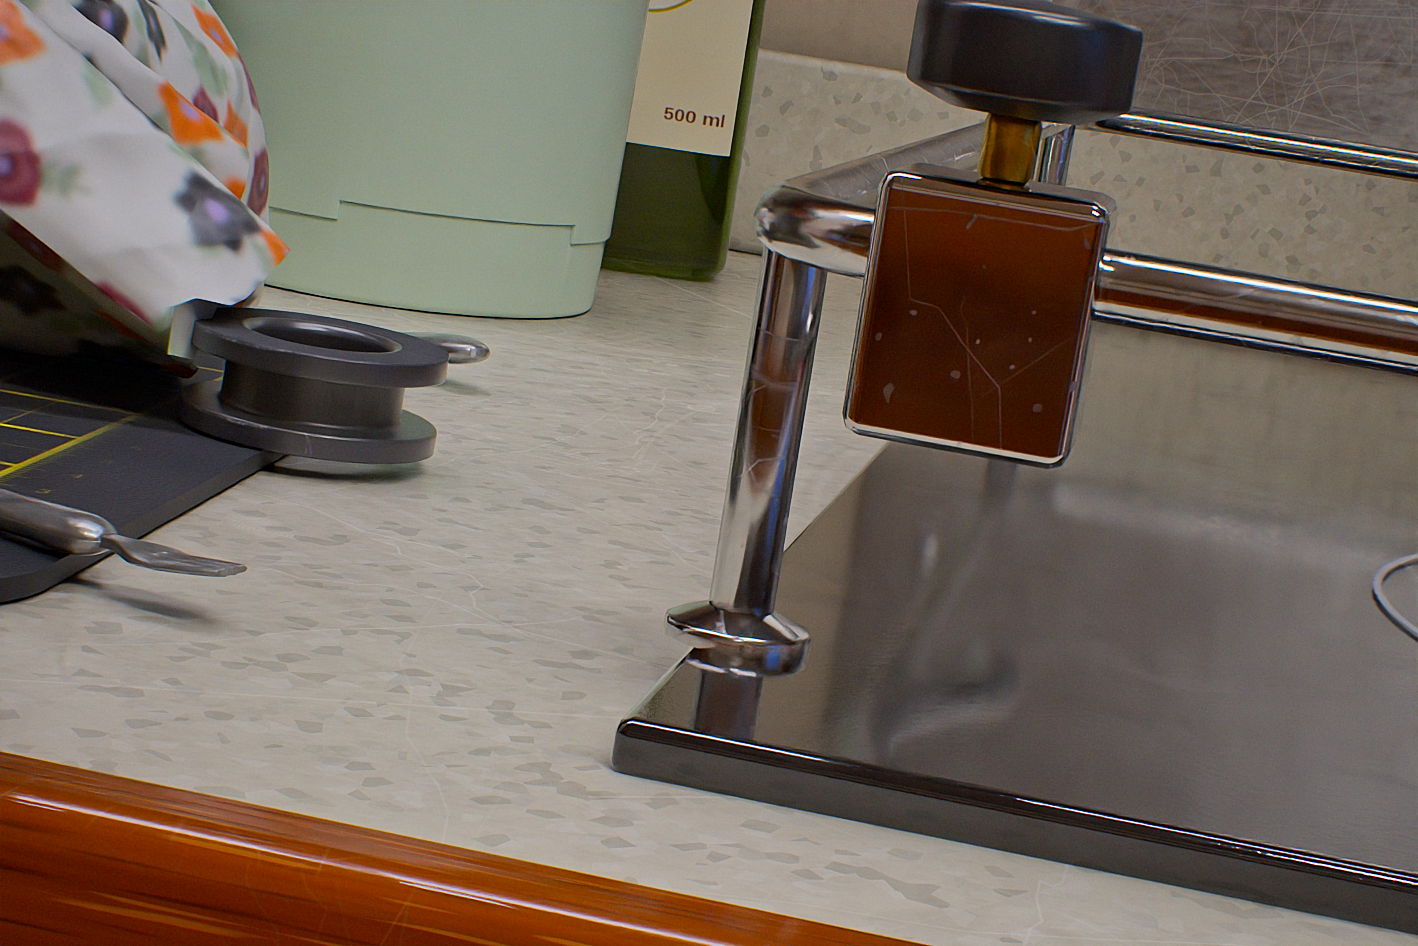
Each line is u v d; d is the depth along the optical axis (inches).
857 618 14.43
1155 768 12.42
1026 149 11.76
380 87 24.12
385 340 17.78
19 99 16.96
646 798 11.66
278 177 24.48
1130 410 23.59
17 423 16.56
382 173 24.26
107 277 16.93
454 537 15.98
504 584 15.03
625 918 10.01
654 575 15.80
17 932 10.29
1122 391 24.70
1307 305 11.59
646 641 14.28
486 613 14.35
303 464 17.35
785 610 14.36
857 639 13.97
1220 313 11.64
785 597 14.65
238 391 17.16
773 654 13.31
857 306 30.08
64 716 11.55
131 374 18.71
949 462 19.61
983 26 11.37
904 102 33.09
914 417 11.69
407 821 10.90
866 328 11.69
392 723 12.17
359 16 24.03
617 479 18.43
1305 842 11.63
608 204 25.81
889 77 33.09
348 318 23.63
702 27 29.37
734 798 11.85
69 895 10.23
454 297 24.67
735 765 11.84
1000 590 15.64
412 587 14.65
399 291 24.53
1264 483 20.83
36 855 10.24
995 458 11.71
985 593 15.50
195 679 12.37
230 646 12.99
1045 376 11.57
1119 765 12.38
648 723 11.94
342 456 16.88
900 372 11.68
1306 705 14.04
